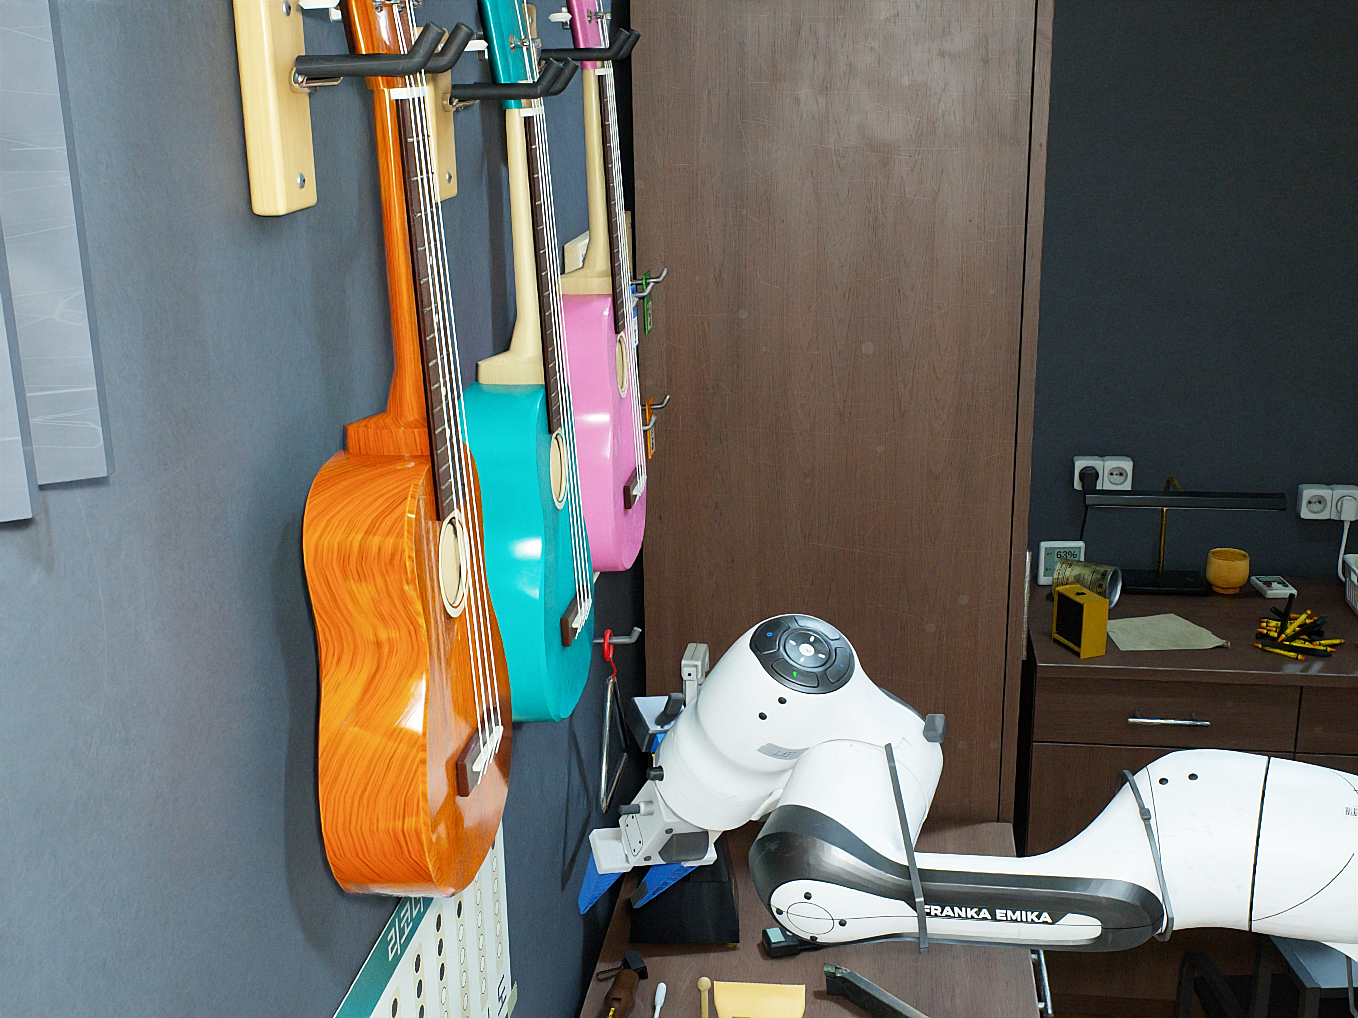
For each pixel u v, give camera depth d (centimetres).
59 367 52.1
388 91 74.0
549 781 148.3
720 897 167.9
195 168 70.1
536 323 103.2
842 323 181.2
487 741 84.2
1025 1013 156.7
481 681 83.3
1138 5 288.3
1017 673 190.7
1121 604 300.3
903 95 173.0
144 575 66.1
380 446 79.8
